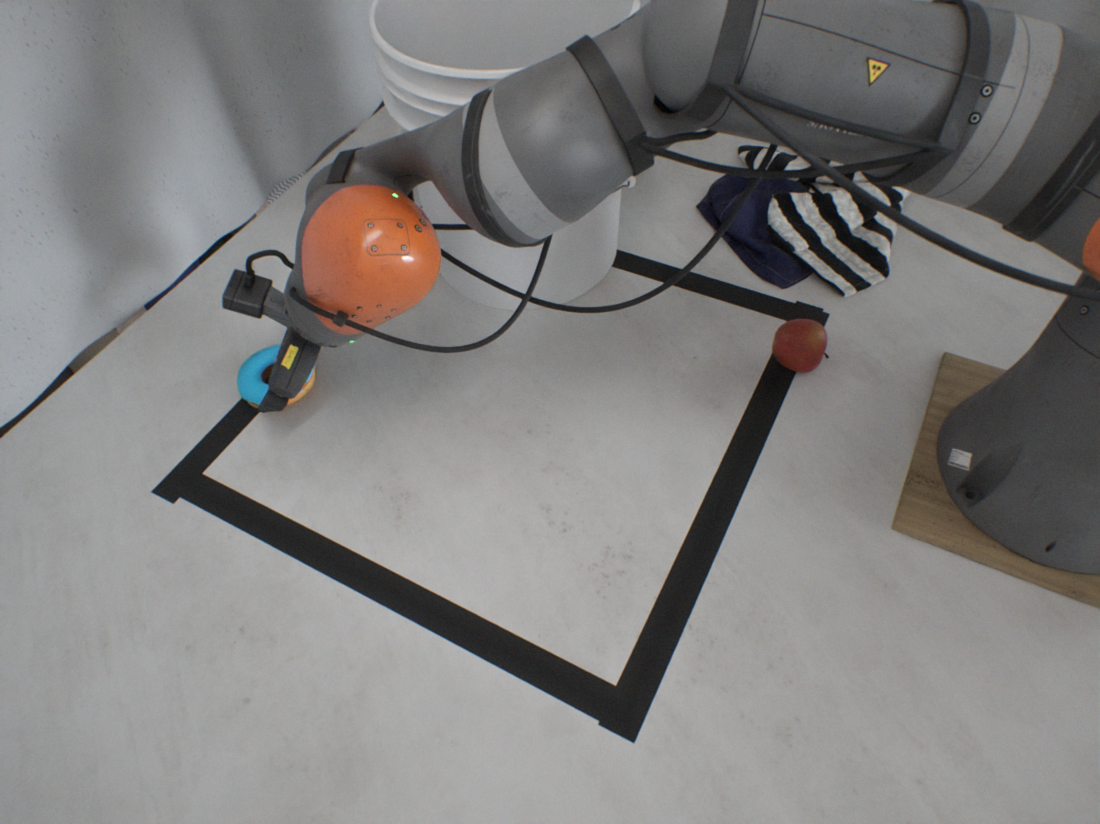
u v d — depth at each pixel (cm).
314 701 75.9
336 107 133.1
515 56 107.4
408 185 80.7
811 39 51.0
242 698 76.4
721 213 114.5
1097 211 54.2
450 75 79.6
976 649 75.8
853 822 67.1
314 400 99.6
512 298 105.9
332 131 134.6
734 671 75.7
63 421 99.6
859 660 75.7
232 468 93.7
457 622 80.1
